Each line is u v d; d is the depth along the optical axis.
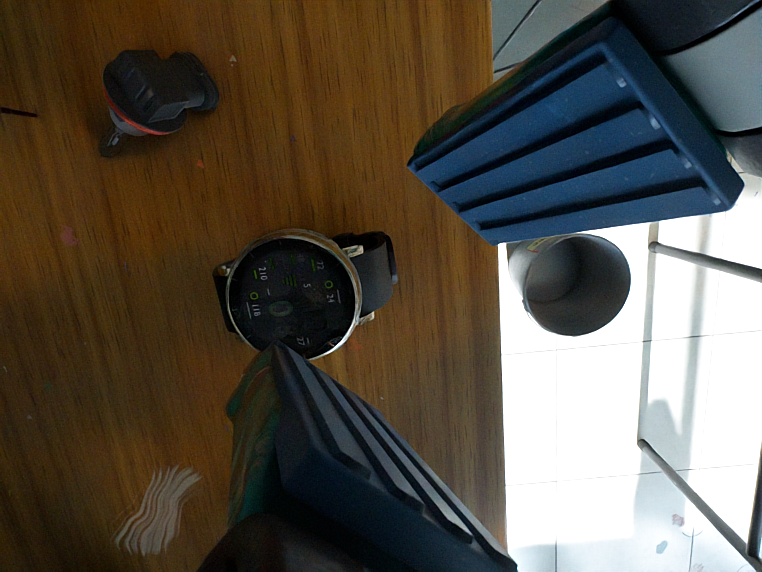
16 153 0.195
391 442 0.050
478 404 0.227
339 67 0.186
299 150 0.195
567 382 1.216
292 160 0.196
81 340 0.217
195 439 0.232
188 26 0.182
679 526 1.341
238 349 0.219
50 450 0.233
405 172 0.197
